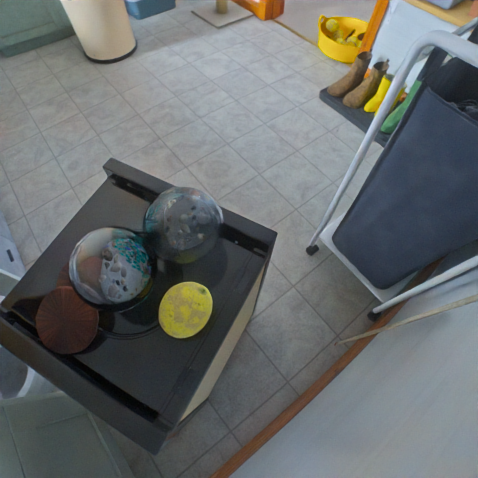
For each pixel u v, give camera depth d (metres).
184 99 1.581
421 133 0.517
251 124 1.493
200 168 1.350
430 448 0.305
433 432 0.323
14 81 1.663
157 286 0.480
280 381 0.944
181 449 0.842
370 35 1.486
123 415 0.361
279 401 0.914
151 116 1.513
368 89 1.497
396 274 0.837
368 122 1.478
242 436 0.864
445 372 0.410
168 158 1.376
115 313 0.458
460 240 0.591
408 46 1.382
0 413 0.490
